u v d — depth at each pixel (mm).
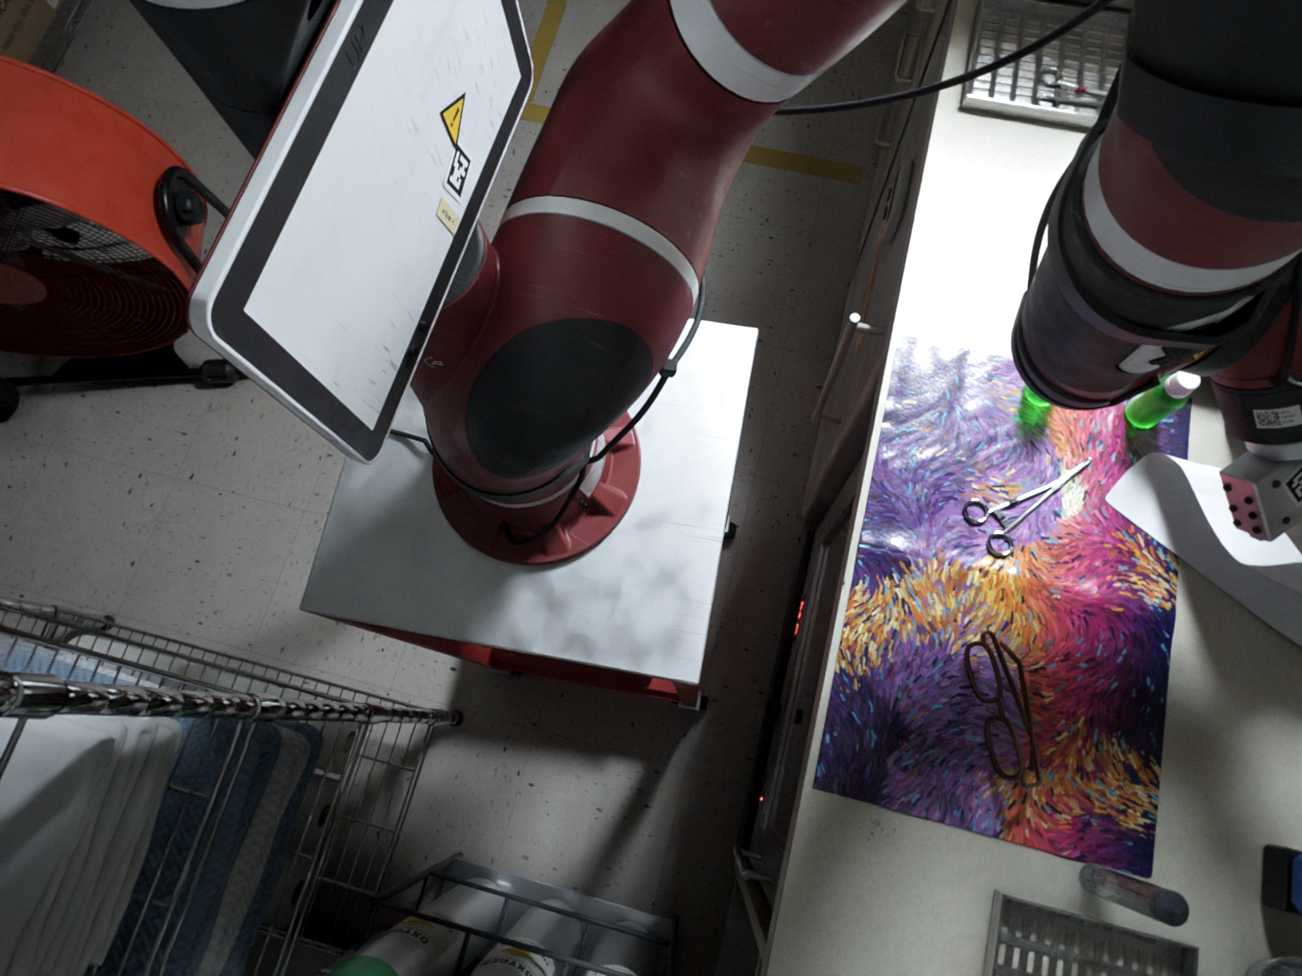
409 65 363
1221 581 793
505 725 1657
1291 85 214
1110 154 312
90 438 1865
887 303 1034
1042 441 839
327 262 343
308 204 320
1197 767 748
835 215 1965
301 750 1082
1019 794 745
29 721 739
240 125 324
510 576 817
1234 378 600
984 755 756
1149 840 732
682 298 521
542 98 2090
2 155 1276
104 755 744
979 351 869
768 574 1726
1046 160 935
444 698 1676
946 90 967
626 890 1563
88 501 1822
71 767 727
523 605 809
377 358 406
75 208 1331
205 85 306
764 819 1340
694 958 1527
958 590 799
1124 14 965
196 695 778
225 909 1012
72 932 758
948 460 837
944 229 914
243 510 1804
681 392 867
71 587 1767
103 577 1771
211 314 284
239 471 1830
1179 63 236
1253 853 727
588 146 503
